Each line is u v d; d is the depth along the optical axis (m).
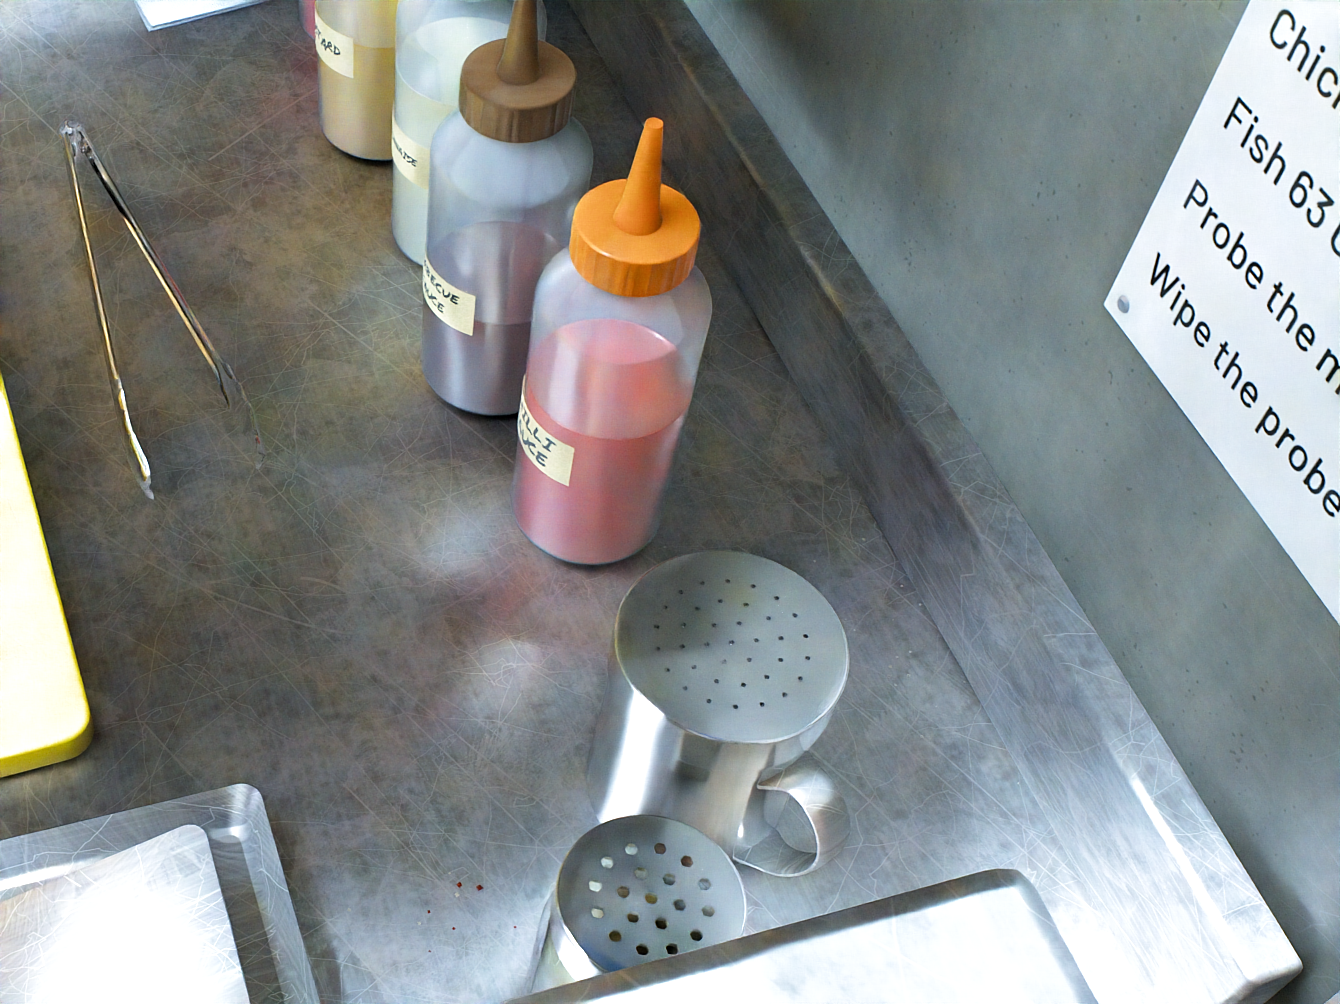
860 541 0.669
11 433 0.698
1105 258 0.526
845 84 0.661
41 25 0.883
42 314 0.758
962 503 0.605
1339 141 0.415
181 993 0.529
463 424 0.712
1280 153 0.437
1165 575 0.532
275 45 0.866
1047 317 0.564
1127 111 0.498
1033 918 0.214
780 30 0.703
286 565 0.672
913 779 0.607
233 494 0.694
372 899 0.587
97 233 0.788
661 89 0.784
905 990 0.209
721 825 0.558
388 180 0.802
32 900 0.566
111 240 0.785
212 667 0.646
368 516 0.685
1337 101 0.413
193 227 0.788
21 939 0.560
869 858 0.589
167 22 0.875
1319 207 0.427
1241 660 0.504
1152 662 0.549
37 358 0.743
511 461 0.699
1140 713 0.550
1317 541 0.456
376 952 0.576
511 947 0.575
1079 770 0.565
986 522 0.598
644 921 0.467
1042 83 0.536
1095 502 0.561
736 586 0.544
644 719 0.526
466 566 0.669
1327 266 0.430
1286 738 0.491
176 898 0.546
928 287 0.636
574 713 0.628
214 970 0.529
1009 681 0.598
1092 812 0.563
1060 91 0.528
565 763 0.616
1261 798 0.508
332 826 0.604
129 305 0.760
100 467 0.705
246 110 0.836
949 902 0.216
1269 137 0.439
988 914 0.214
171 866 0.552
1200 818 0.527
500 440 0.706
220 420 0.718
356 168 0.808
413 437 0.709
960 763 0.610
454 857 0.596
